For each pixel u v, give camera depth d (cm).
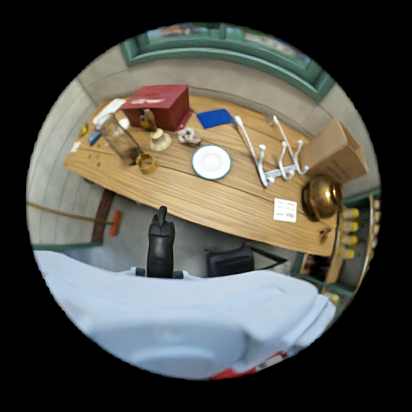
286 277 7.2
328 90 14.1
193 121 43.3
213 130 42.5
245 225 36.3
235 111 45.1
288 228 36.1
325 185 26.6
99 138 42.6
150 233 13.0
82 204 80.0
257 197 37.9
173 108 32.8
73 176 62.3
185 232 122.4
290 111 36.8
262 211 37.1
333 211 25.3
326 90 14.9
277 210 36.9
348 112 14.2
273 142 42.3
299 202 37.8
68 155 41.7
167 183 38.3
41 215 31.6
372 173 21.6
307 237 35.4
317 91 18.7
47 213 38.1
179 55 24.3
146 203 37.1
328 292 46.9
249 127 43.4
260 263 116.7
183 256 117.8
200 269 115.5
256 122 44.1
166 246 12.9
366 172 14.0
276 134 43.3
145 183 38.3
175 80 39.3
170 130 41.5
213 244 120.6
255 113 45.4
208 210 37.0
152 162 36.1
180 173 39.0
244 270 86.1
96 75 25.0
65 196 57.3
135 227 122.1
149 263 11.5
